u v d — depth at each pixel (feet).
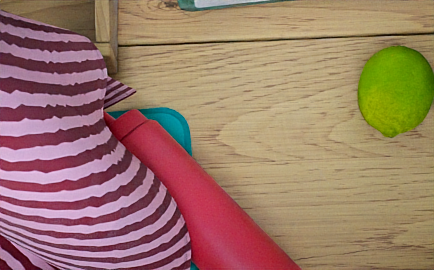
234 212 1.959
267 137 2.165
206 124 2.173
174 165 1.967
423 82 2.019
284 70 2.207
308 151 2.156
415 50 2.079
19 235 1.494
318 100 2.188
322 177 2.140
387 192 2.130
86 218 1.492
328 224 2.111
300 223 2.112
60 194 1.389
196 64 2.212
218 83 2.199
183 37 2.230
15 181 1.293
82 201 1.449
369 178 2.139
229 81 2.201
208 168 2.146
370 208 2.121
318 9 2.248
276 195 2.129
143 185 1.697
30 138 1.262
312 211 2.119
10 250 2.055
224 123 2.174
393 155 2.153
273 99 2.189
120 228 1.599
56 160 1.339
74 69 1.664
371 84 2.037
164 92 2.194
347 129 2.169
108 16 2.072
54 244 1.529
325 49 2.221
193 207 1.937
